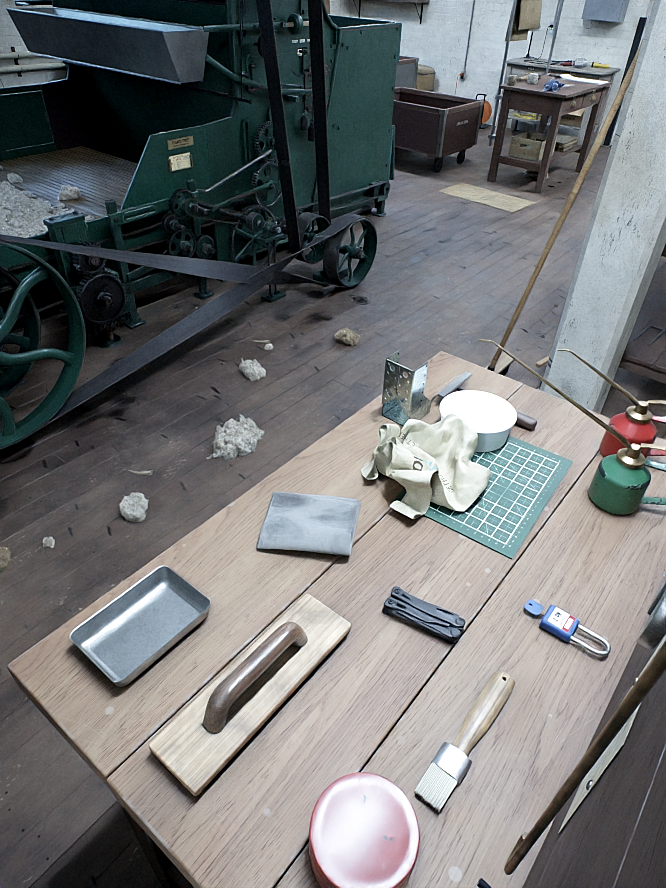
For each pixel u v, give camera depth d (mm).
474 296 3765
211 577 906
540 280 3996
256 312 3484
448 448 1116
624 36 6511
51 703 747
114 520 2179
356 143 4275
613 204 2075
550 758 718
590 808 427
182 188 3116
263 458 2478
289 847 636
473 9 7292
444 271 4051
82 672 780
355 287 3802
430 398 1301
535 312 3623
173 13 3296
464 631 856
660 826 221
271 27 2982
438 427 1128
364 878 571
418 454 1096
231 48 3168
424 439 1106
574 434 1220
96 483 2324
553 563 953
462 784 691
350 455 1141
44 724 1599
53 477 2342
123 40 3154
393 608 858
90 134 4382
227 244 3721
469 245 4445
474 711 746
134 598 858
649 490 1096
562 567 948
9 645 1775
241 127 3423
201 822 651
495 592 905
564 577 932
